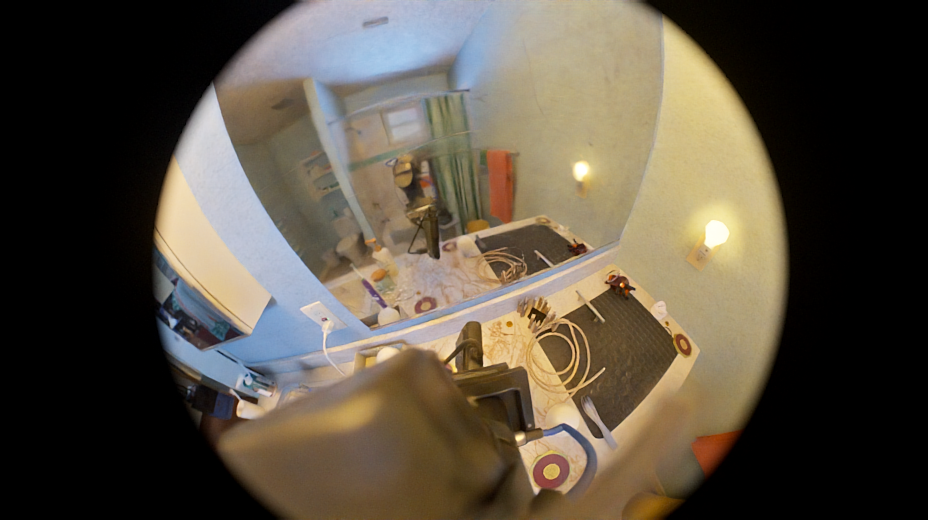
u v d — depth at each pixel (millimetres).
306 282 242
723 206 137
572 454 205
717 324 183
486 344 465
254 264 169
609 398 274
